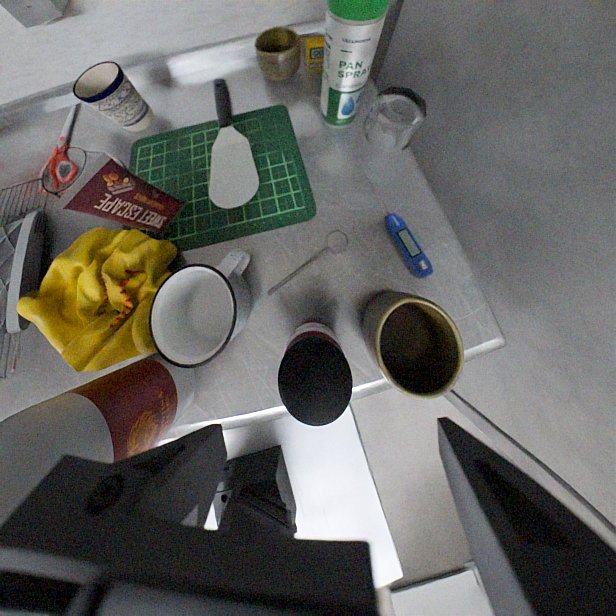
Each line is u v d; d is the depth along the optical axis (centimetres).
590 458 19.6
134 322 22.7
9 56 36.9
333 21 22.6
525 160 23.8
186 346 21.6
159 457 6.3
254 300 27.4
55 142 42.1
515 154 24.9
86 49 40.4
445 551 59.4
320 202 32.4
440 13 30.4
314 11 45.2
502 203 28.0
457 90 31.3
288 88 42.9
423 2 33.0
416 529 62.8
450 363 18.5
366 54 25.0
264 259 29.5
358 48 23.9
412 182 32.6
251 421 22.1
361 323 25.4
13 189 37.9
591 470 19.7
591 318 19.0
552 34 18.2
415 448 74.3
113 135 41.4
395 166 33.9
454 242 28.4
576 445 21.0
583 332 19.8
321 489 28.6
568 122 18.7
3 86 41.3
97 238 29.7
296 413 16.5
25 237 29.1
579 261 19.7
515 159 25.0
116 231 30.8
